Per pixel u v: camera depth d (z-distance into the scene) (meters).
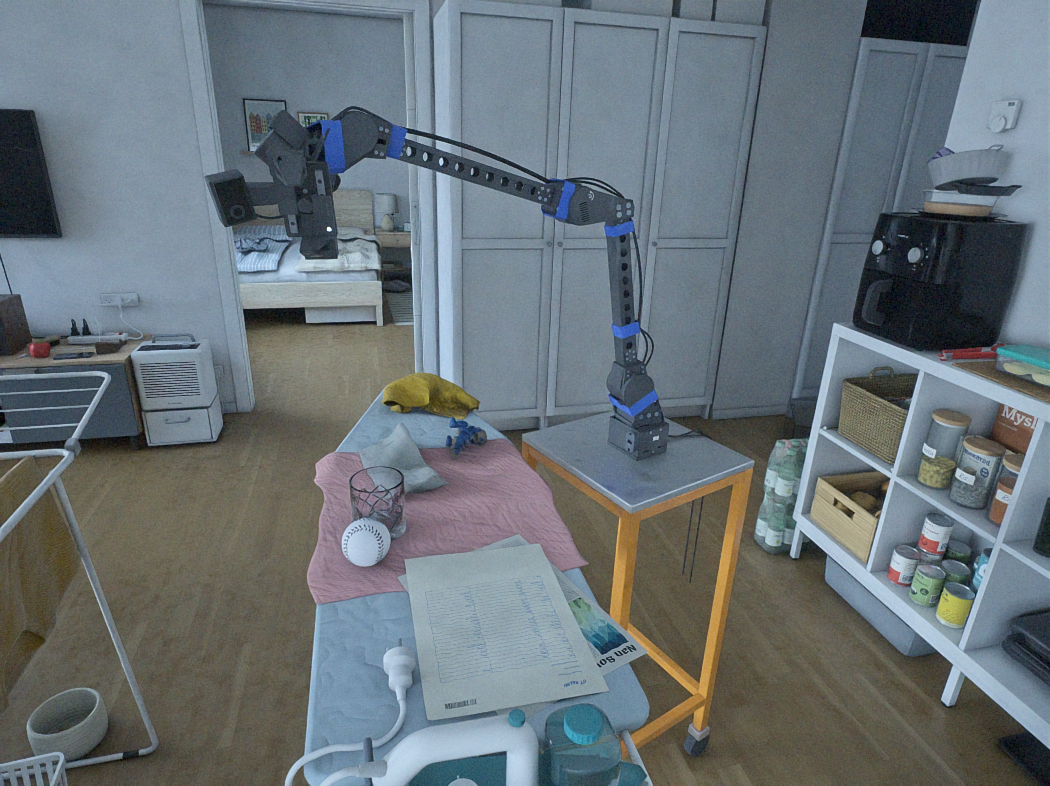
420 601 0.868
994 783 1.606
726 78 3.030
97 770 1.559
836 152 3.319
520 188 1.097
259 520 2.592
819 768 1.629
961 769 1.640
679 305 3.401
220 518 2.597
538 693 0.729
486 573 0.926
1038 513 1.614
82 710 1.688
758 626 2.110
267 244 5.751
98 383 2.925
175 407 3.105
